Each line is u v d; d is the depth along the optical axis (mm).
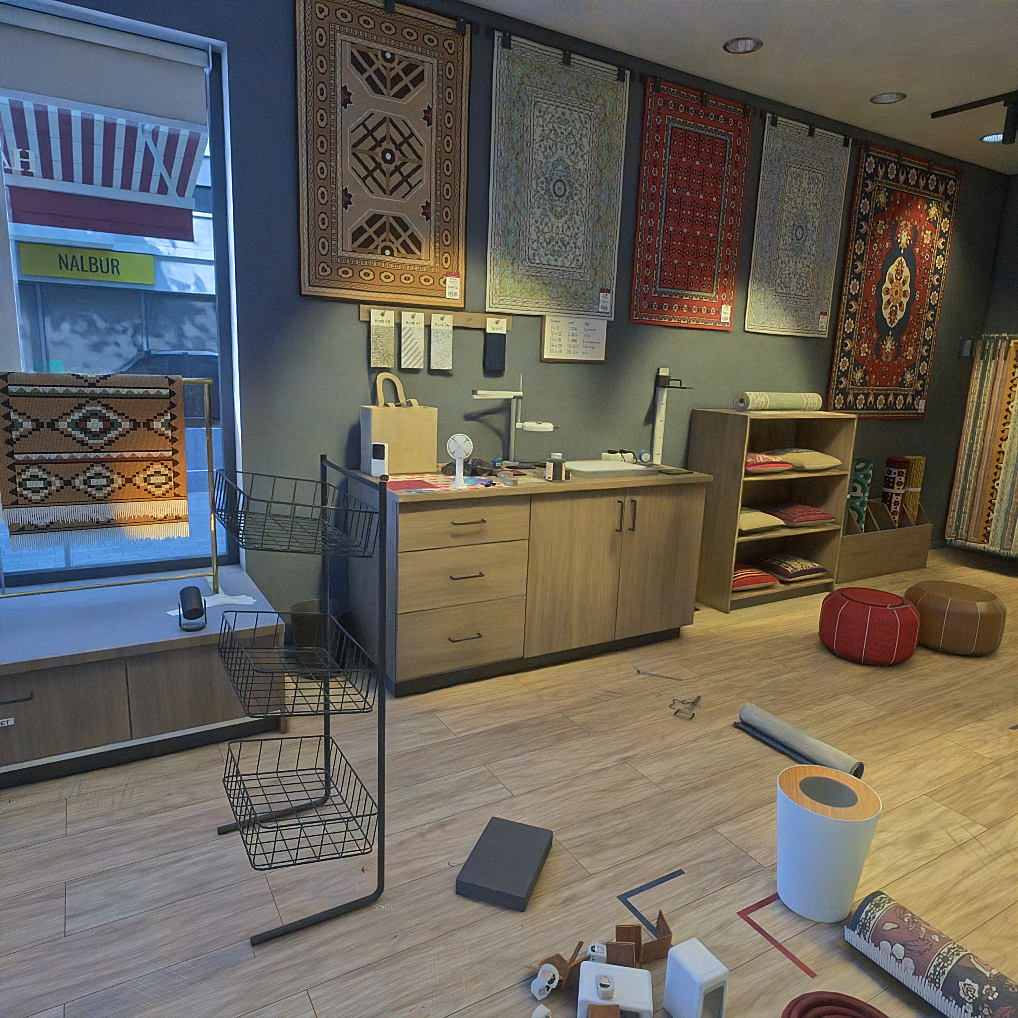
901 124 4630
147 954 1745
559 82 3564
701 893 2024
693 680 3396
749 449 4775
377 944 1803
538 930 1869
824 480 4816
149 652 2451
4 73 2592
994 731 3025
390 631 3035
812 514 4618
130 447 2711
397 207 3276
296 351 3199
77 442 2620
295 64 2954
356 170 3153
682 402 4411
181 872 2022
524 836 2157
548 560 3292
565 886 2029
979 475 5425
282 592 3381
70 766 2451
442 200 3376
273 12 2896
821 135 4539
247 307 3062
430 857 2124
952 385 5851
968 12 3177
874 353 5223
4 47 2578
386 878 2031
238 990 1658
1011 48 3505
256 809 2312
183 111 2891
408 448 3306
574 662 3544
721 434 4271
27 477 2562
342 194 3143
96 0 2605
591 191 3777
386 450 3175
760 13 3263
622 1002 1568
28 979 1664
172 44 2801
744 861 2163
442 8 3227
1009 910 2008
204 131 2931
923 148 5089
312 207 3093
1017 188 5635
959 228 5485
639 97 3834
